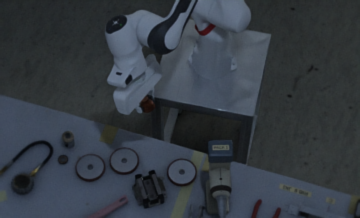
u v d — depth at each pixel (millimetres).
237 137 3634
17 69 3830
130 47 2302
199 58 2946
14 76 3808
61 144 2746
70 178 2676
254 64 3027
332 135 3643
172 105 2969
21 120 2797
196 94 2952
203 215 2606
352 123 3678
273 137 3635
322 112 3709
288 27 3976
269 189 2658
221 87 2969
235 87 2970
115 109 3712
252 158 3576
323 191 2655
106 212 2589
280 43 3922
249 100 2939
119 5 4046
